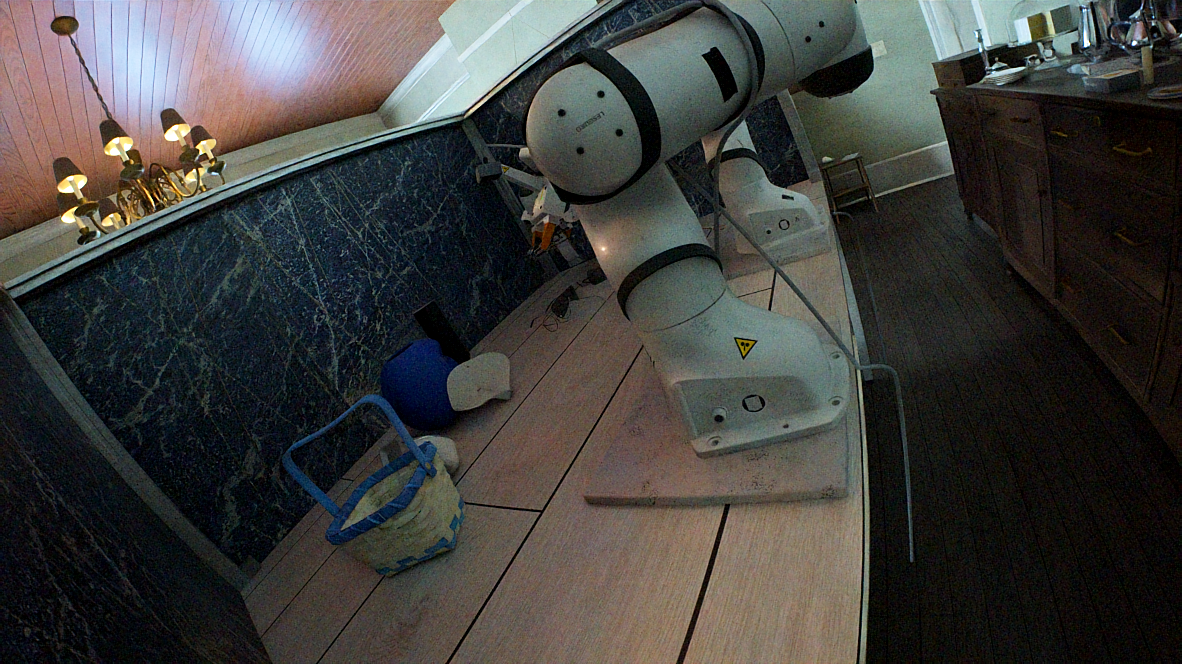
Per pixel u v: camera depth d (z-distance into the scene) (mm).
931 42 2361
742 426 426
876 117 2877
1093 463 752
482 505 577
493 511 551
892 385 1465
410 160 1373
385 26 2923
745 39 278
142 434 608
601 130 262
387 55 3430
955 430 1136
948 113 1775
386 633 412
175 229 722
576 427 648
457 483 669
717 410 417
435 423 873
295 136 3650
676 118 305
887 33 2470
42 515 197
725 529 356
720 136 827
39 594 133
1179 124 389
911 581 852
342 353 1071
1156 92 432
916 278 1948
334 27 2489
